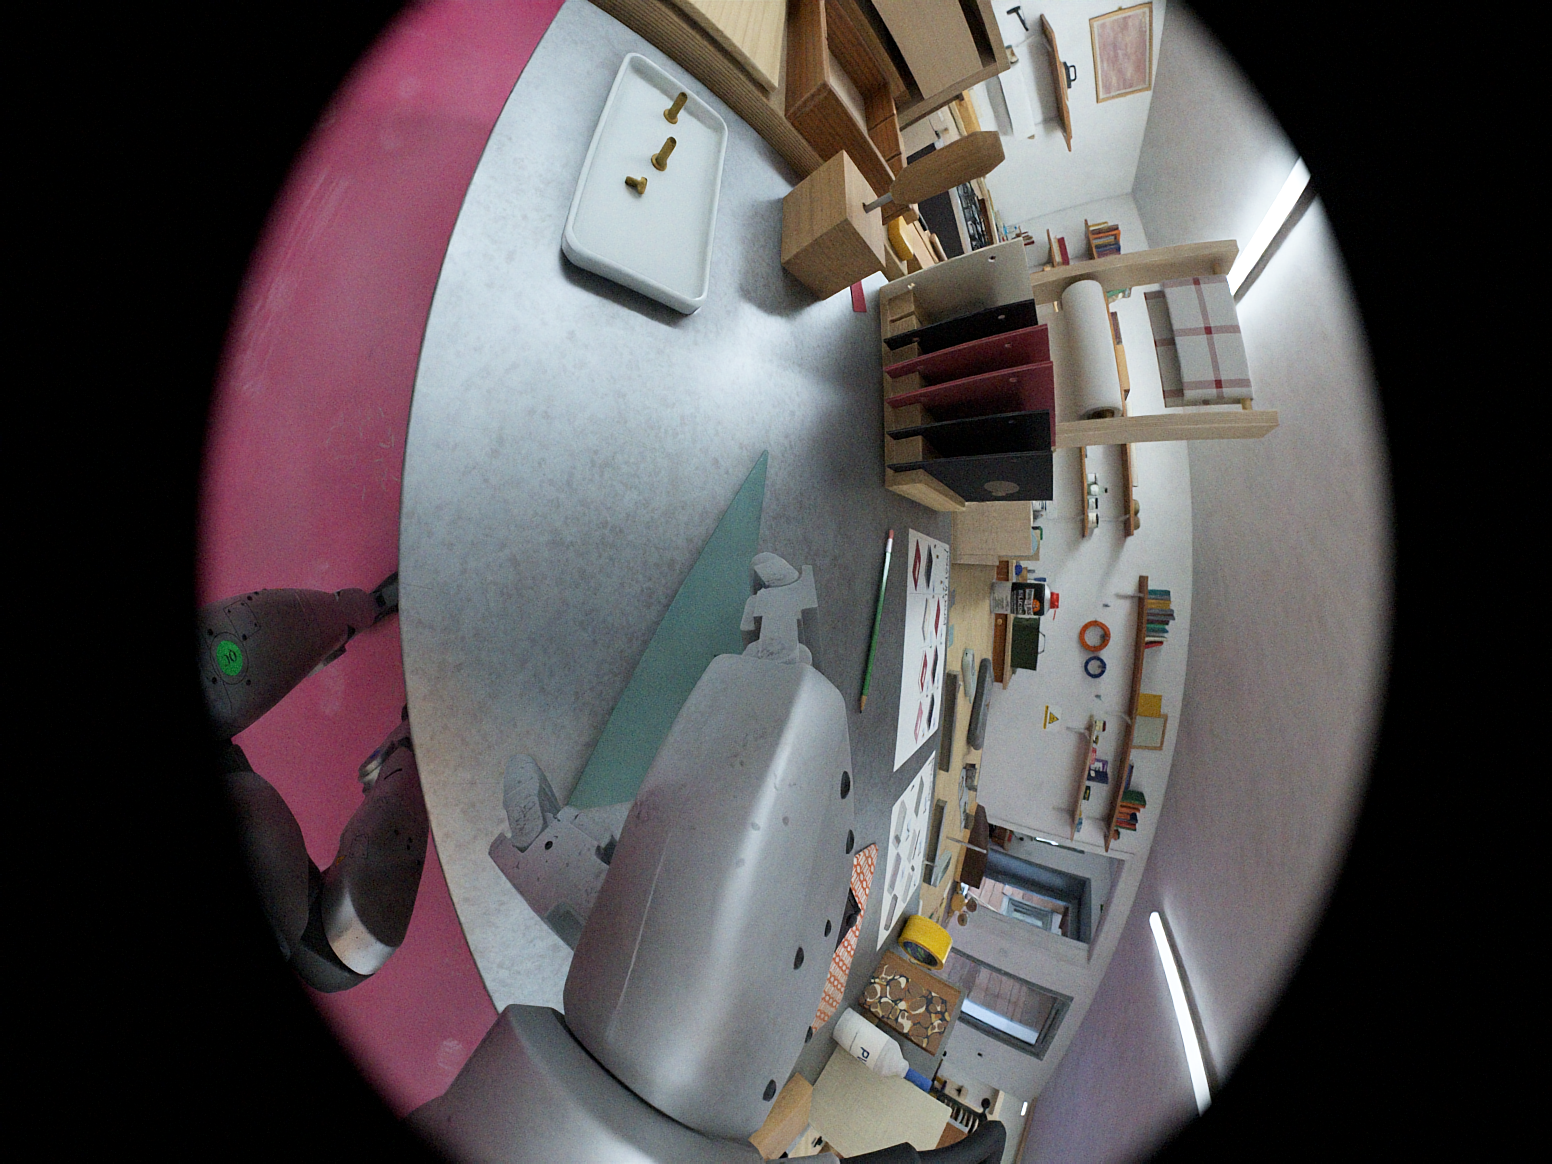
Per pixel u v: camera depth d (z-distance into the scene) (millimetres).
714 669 80
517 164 98
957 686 676
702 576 202
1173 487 1611
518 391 120
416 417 87
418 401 87
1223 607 1156
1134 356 1736
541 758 129
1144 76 722
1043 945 2006
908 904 538
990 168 156
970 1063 2177
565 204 122
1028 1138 1280
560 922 56
